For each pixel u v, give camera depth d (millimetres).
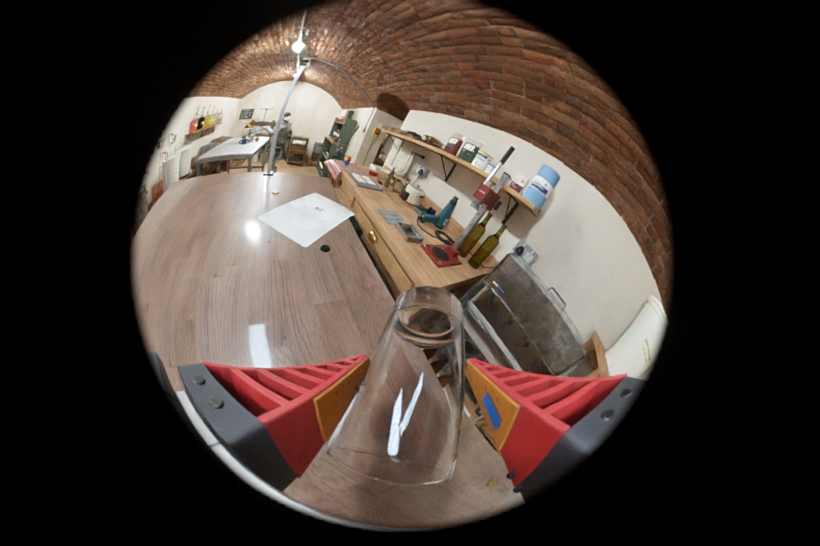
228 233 329
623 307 297
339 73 1386
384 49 613
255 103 1739
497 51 236
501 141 824
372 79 1279
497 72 399
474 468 143
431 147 985
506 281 660
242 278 284
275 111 2340
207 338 146
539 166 676
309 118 3086
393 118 2204
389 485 98
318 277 404
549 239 707
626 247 297
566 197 589
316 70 1351
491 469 132
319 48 598
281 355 231
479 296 1083
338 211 686
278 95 2001
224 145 1003
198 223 264
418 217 1044
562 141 454
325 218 606
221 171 1627
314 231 523
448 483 108
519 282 613
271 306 286
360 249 566
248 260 323
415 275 633
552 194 655
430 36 324
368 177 1321
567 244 622
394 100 1680
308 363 248
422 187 1416
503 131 792
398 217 926
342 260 489
